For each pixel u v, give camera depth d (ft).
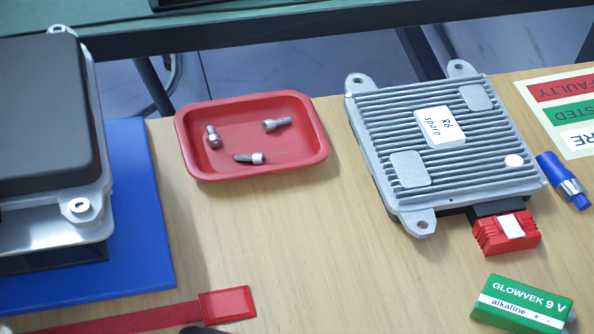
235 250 1.560
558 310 1.462
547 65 3.722
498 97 1.745
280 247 1.570
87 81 1.326
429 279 1.548
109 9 1.901
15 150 1.205
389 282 1.538
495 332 1.488
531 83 1.881
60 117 1.249
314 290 1.518
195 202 1.622
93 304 1.472
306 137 1.718
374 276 1.544
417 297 1.522
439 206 1.563
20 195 1.221
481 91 1.727
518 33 3.944
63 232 1.242
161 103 4.015
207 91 4.943
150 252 1.506
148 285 1.464
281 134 1.731
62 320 1.449
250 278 1.524
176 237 1.569
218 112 1.726
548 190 1.696
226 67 5.076
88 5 1.905
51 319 1.449
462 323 1.495
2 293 1.436
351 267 1.553
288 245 1.574
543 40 3.706
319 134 1.677
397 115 1.670
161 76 4.995
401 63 5.195
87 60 1.399
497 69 4.285
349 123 1.762
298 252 1.566
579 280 1.567
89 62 1.396
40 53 1.328
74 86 1.289
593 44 2.625
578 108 1.840
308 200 1.642
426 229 1.531
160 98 3.989
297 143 1.719
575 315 1.476
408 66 5.182
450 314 1.505
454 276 1.555
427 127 1.652
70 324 1.442
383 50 5.257
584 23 3.323
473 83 1.744
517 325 1.452
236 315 1.469
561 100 1.854
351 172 1.692
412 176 1.576
